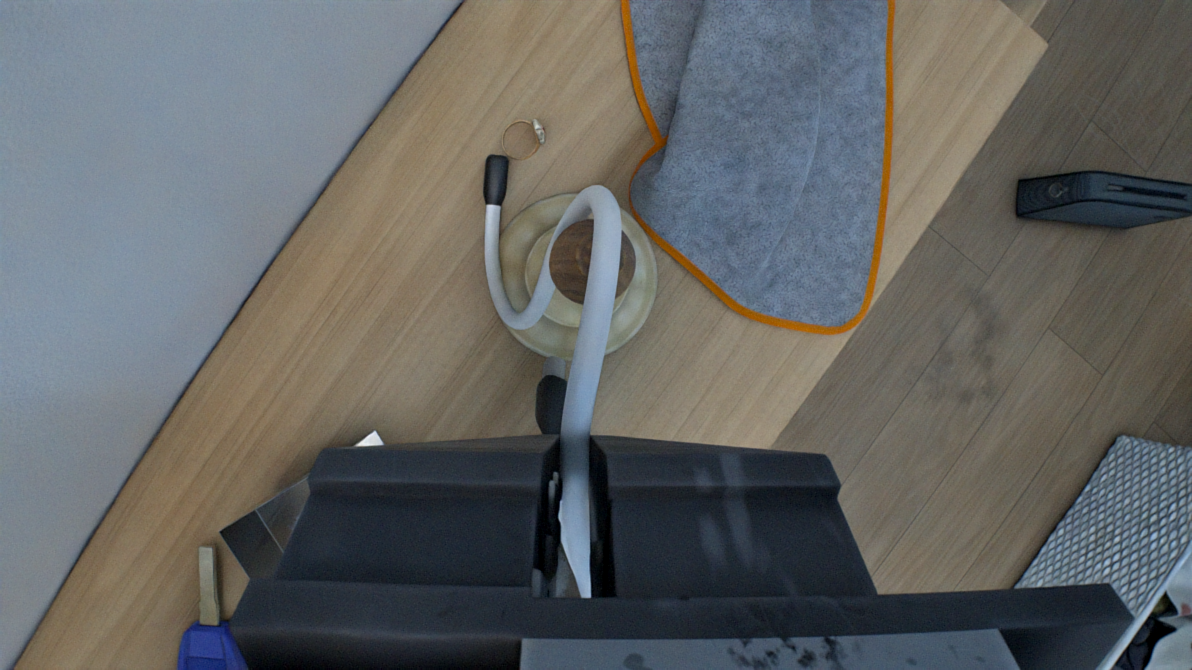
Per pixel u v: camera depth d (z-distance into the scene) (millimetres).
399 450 73
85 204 176
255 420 321
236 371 320
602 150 323
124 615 323
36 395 209
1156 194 1189
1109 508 1317
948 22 329
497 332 325
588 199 178
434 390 325
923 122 330
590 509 142
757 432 334
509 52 319
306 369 322
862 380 1384
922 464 1400
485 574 61
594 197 172
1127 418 1421
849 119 326
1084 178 1200
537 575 63
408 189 320
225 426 321
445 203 321
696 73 305
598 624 53
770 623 53
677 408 331
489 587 56
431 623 53
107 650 323
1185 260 1410
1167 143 1394
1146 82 1385
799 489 69
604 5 320
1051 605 54
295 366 321
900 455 1396
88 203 177
